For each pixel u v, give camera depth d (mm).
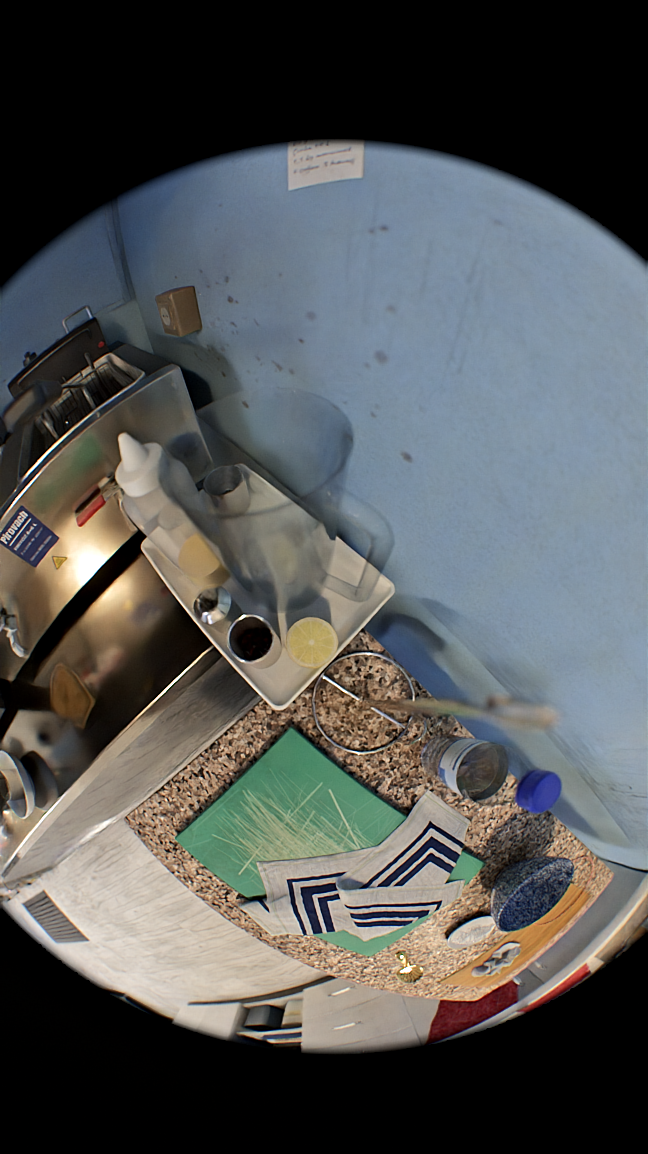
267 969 544
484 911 230
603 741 226
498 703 69
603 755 236
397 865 268
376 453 259
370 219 62
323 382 231
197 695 481
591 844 414
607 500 115
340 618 371
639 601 126
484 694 429
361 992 344
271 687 335
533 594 221
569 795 381
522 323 81
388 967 182
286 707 354
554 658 242
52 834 290
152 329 356
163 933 563
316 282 133
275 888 247
